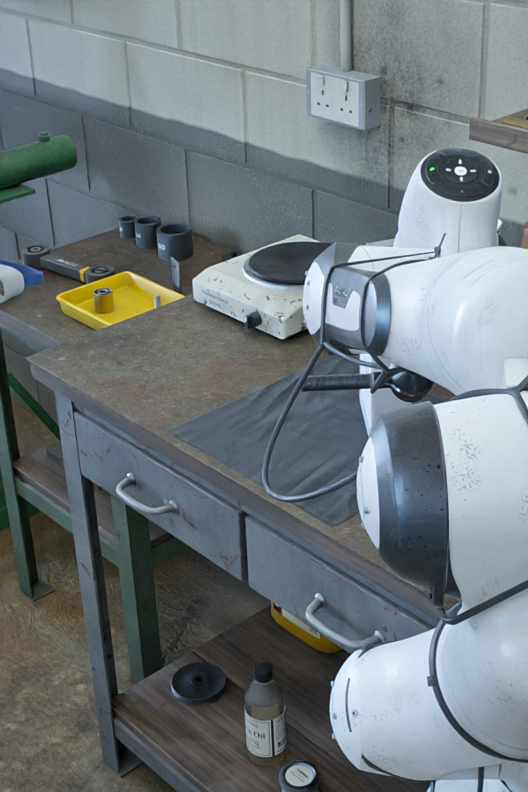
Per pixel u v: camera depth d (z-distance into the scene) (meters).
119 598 2.958
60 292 2.547
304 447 1.769
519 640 0.729
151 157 2.820
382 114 2.227
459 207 1.068
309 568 1.687
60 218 3.229
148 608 2.576
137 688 2.443
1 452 2.802
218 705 2.390
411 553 0.714
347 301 0.977
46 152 2.815
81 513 2.175
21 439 3.639
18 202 3.370
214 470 1.732
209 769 2.246
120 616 2.898
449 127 2.119
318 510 1.628
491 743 0.835
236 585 2.981
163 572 3.040
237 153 2.579
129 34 2.721
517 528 0.697
